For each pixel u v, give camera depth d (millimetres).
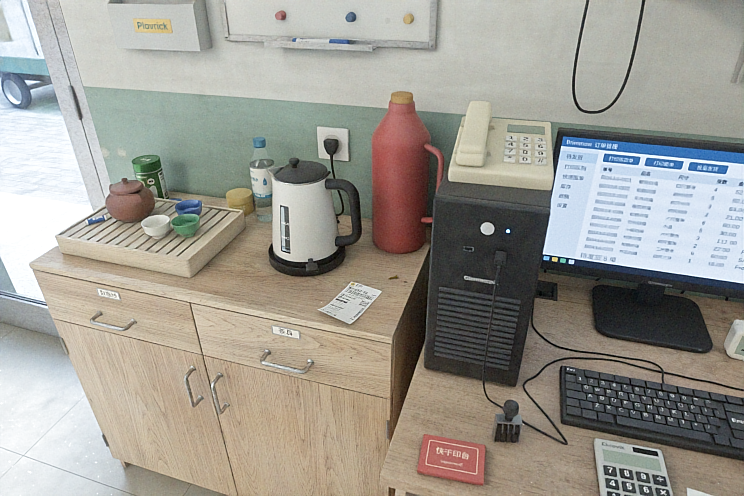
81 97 1466
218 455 1363
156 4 1191
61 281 1189
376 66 1161
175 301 1096
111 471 1609
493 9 1029
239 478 1391
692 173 896
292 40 1148
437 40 1092
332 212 1126
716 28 929
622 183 943
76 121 1520
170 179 1516
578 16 989
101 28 1330
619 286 1171
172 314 1122
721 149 863
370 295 1068
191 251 1141
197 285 1108
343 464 1207
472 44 1075
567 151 944
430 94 1155
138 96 1401
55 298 1232
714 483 740
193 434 1349
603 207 976
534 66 1059
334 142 1257
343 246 1201
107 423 1467
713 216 921
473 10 1041
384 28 1105
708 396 857
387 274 1136
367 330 974
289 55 1211
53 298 1234
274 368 1106
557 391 901
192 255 1120
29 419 1788
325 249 1130
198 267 1148
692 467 764
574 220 1007
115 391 1363
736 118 991
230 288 1097
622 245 1002
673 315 1059
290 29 1170
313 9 1131
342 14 1118
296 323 1014
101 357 1300
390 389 1029
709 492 728
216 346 1130
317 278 1126
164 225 1171
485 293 818
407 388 1230
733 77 956
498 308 825
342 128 1260
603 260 1030
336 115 1250
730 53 941
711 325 1048
